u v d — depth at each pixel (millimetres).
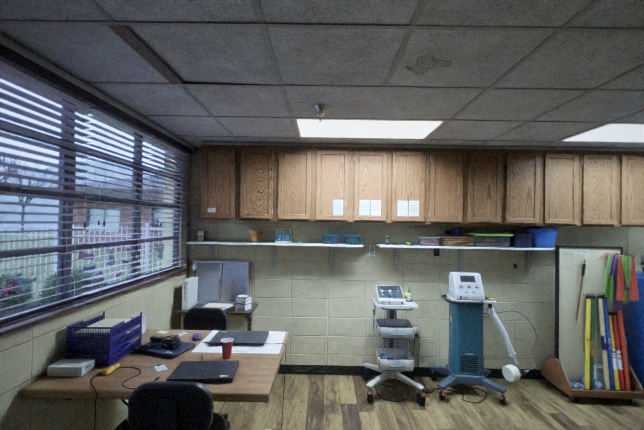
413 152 3371
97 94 2090
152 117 2655
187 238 3693
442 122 2645
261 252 3694
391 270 3682
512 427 2768
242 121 2715
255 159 3388
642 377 3323
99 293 2282
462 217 3360
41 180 1742
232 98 2214
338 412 2944
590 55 1580
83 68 1809
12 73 1580
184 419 1523
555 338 3394
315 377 3601
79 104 1957
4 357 1587
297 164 3385
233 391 1666
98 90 2111
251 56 1645
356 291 3682
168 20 1359
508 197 3359
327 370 3669
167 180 3149
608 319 3285
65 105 1893
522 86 1942
